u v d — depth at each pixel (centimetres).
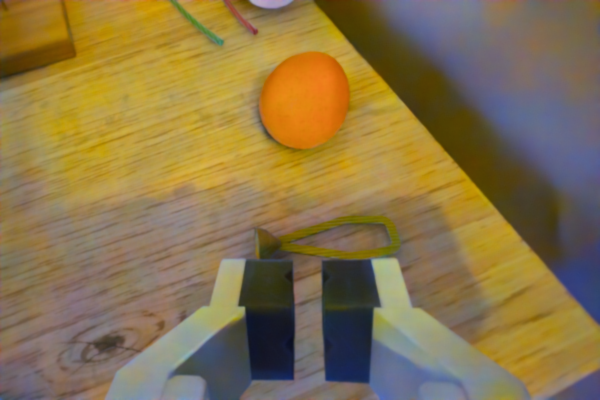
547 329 17.1
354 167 21.8
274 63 26.2
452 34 24.2
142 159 23.1
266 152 22.7
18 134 24.7
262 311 8.6
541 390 16.1
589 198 20.0
